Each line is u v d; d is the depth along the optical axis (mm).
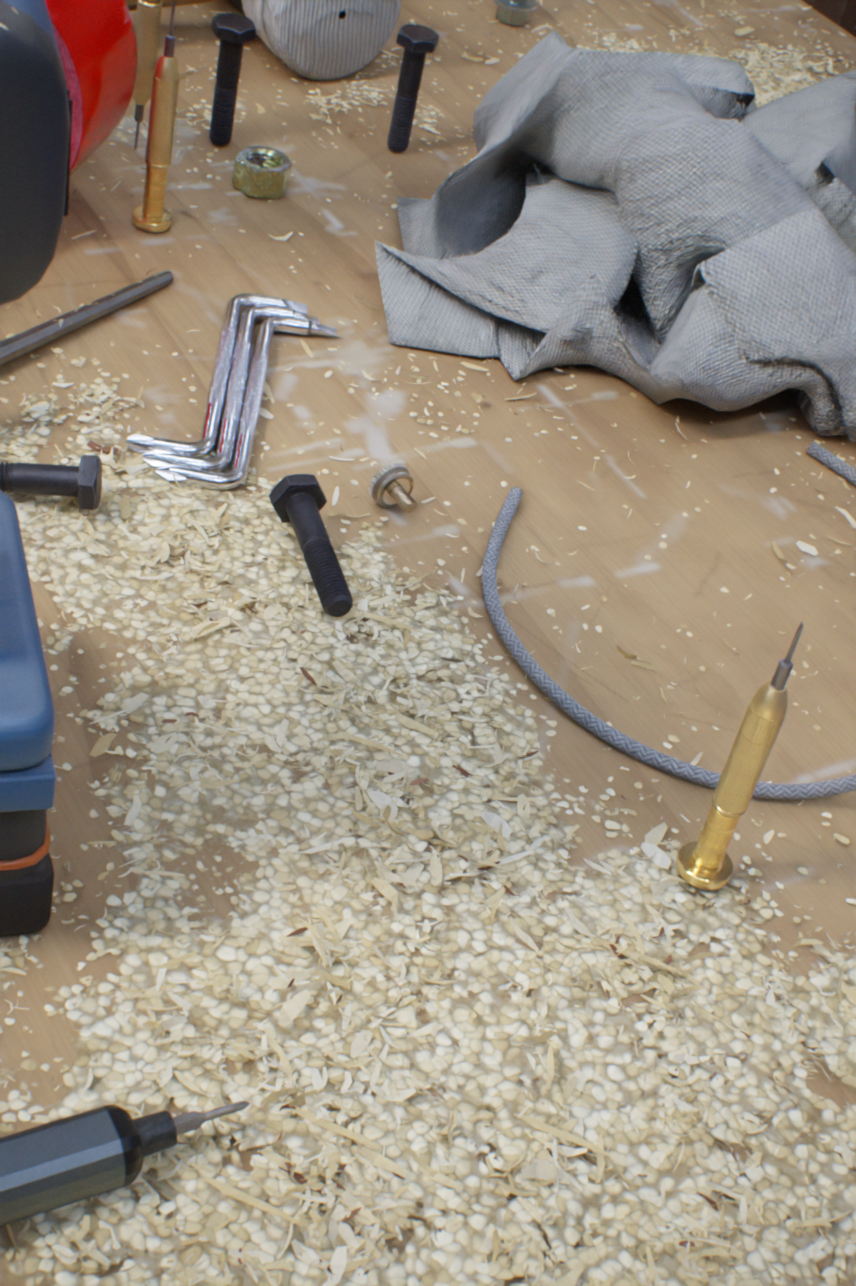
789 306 717
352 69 914
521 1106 478
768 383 725
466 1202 453
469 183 778
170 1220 435
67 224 767
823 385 727
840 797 592
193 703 569
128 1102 458
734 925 540
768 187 752
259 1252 432
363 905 521
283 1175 447
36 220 359
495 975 510
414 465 685
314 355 728
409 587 629
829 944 543
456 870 536
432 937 516
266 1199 447
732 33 1060
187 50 912
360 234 807
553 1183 462
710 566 672
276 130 865
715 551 679
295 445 680
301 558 630
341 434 691
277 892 518
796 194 766
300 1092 467
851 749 610
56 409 668
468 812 553
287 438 683
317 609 612
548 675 601
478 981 508
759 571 675
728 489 711
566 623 632
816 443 737
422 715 581
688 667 627
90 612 592
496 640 619
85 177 799
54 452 651
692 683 621
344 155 859
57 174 355
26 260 364
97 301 714
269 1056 475
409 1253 440
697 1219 462
